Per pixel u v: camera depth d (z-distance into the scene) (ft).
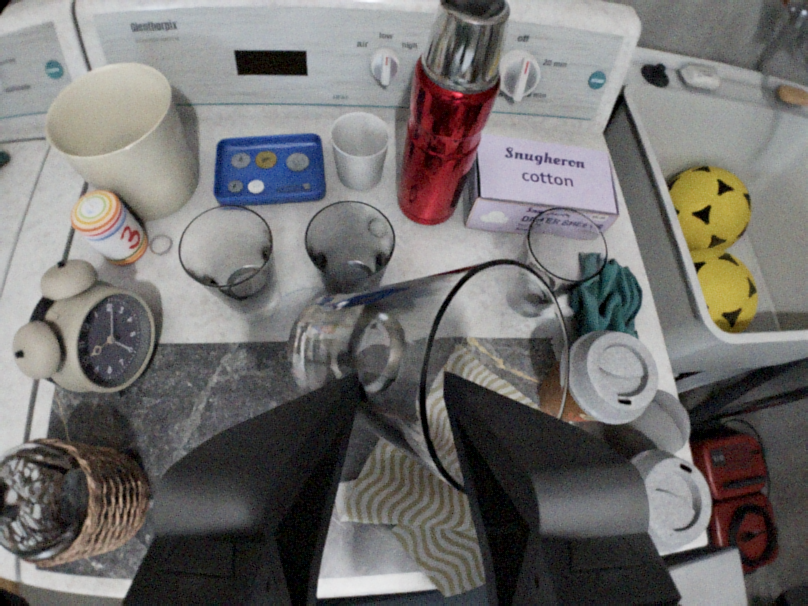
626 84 2.437
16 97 1.515
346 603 2.804
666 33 2.412
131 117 1.483
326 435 0.337
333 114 1.781
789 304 3.031
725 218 2.725
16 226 1.450
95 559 1.097
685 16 2.293
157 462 1.223
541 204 1.511
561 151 1.614
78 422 1.233
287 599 0.250
